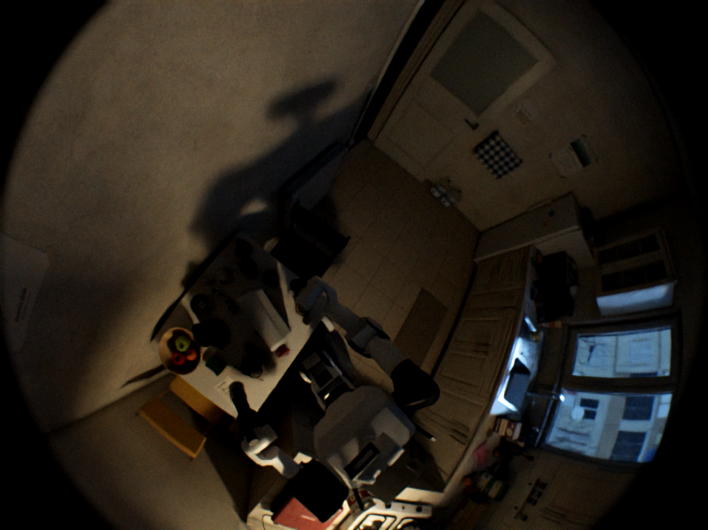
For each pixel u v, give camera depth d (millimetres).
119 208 312
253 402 833
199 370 784
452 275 2379
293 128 790
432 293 2217
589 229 1336
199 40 213
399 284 2101
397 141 2218
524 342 1362
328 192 2074
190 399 908
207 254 873
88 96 107
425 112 1743
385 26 606
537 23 604
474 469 956
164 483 411
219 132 467
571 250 1440
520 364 1342
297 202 1062
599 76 560
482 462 972
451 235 2527
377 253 2097
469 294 2234
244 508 573
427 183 2607
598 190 1219
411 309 2074
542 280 1585
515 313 1500
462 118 1586
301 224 1182
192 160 450
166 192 434
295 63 482
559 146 1267
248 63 359
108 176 242
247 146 626
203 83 306
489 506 815
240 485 719
